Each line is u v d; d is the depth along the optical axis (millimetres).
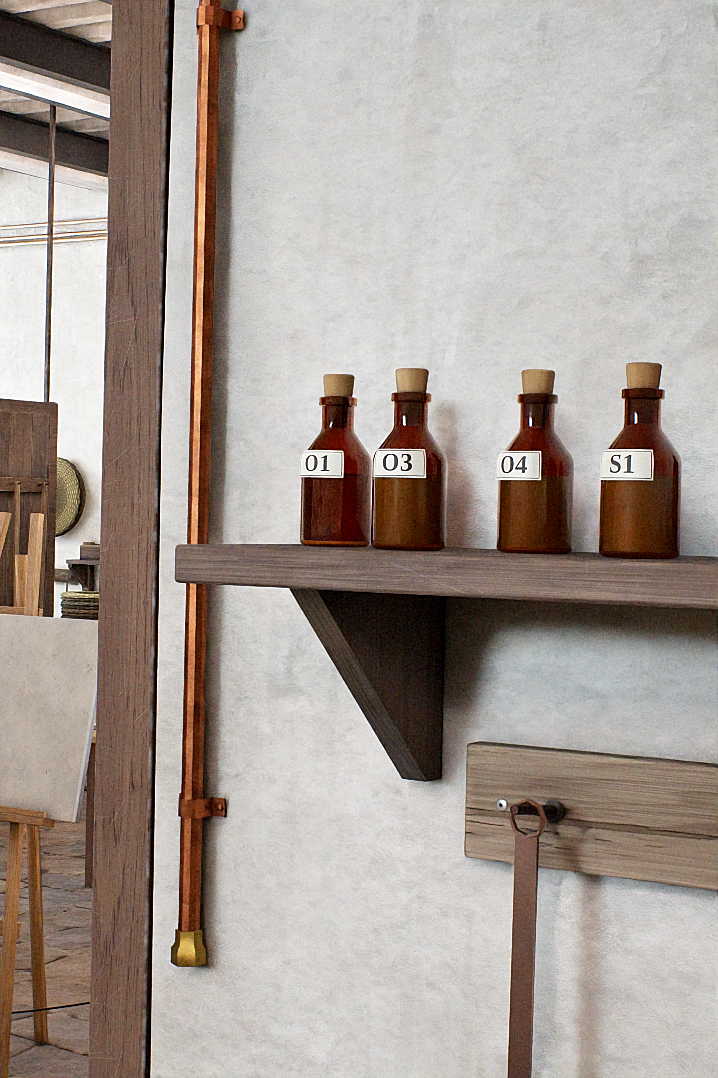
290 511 1419
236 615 1445
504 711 1322
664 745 1259
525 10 1317
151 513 1487
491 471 1329
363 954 1383
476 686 1334
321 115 1408
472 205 1339
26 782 5281
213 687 1457
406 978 1364
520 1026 1240
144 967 1489
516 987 1242
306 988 1410
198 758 1439
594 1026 1285
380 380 1378
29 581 5452
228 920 1448
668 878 1232
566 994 1296
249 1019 1437
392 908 1370
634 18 1274
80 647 5285
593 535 1288
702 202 1247
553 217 1305
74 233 13133
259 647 1434
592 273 1289
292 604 1418
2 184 13551
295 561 1173
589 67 1291
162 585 1483
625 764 1249
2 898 7715
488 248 1332
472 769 1310
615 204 1280
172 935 1476
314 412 1408
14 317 13483
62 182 12640
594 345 1288
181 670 1473
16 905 5239
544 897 1305
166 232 1487
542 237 1310
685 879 1226
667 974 1257
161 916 1482
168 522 1481
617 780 1252
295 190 1419
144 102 1493
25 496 10770
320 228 1407
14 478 10657
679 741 1253
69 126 12180
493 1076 1325
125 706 1500
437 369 1353
